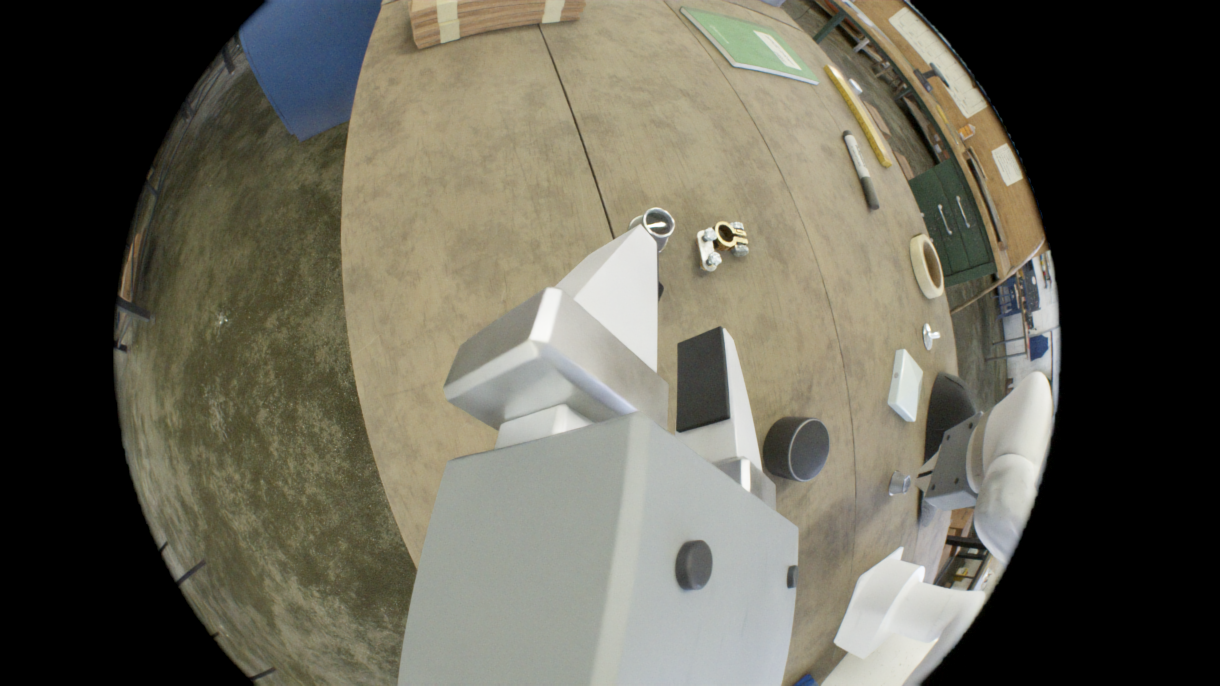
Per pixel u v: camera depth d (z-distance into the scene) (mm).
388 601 858
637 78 304
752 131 325
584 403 50
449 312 247
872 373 321
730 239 287
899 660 168
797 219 319
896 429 326
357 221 239
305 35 448
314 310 929
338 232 968
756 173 315
